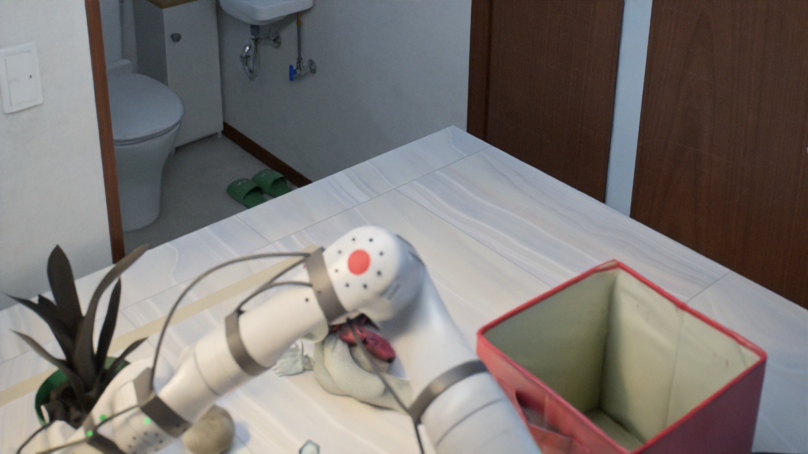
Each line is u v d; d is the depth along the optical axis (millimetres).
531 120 2497
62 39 1781
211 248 1973
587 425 1176
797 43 1892
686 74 2104
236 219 2071
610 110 2287
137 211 3296
